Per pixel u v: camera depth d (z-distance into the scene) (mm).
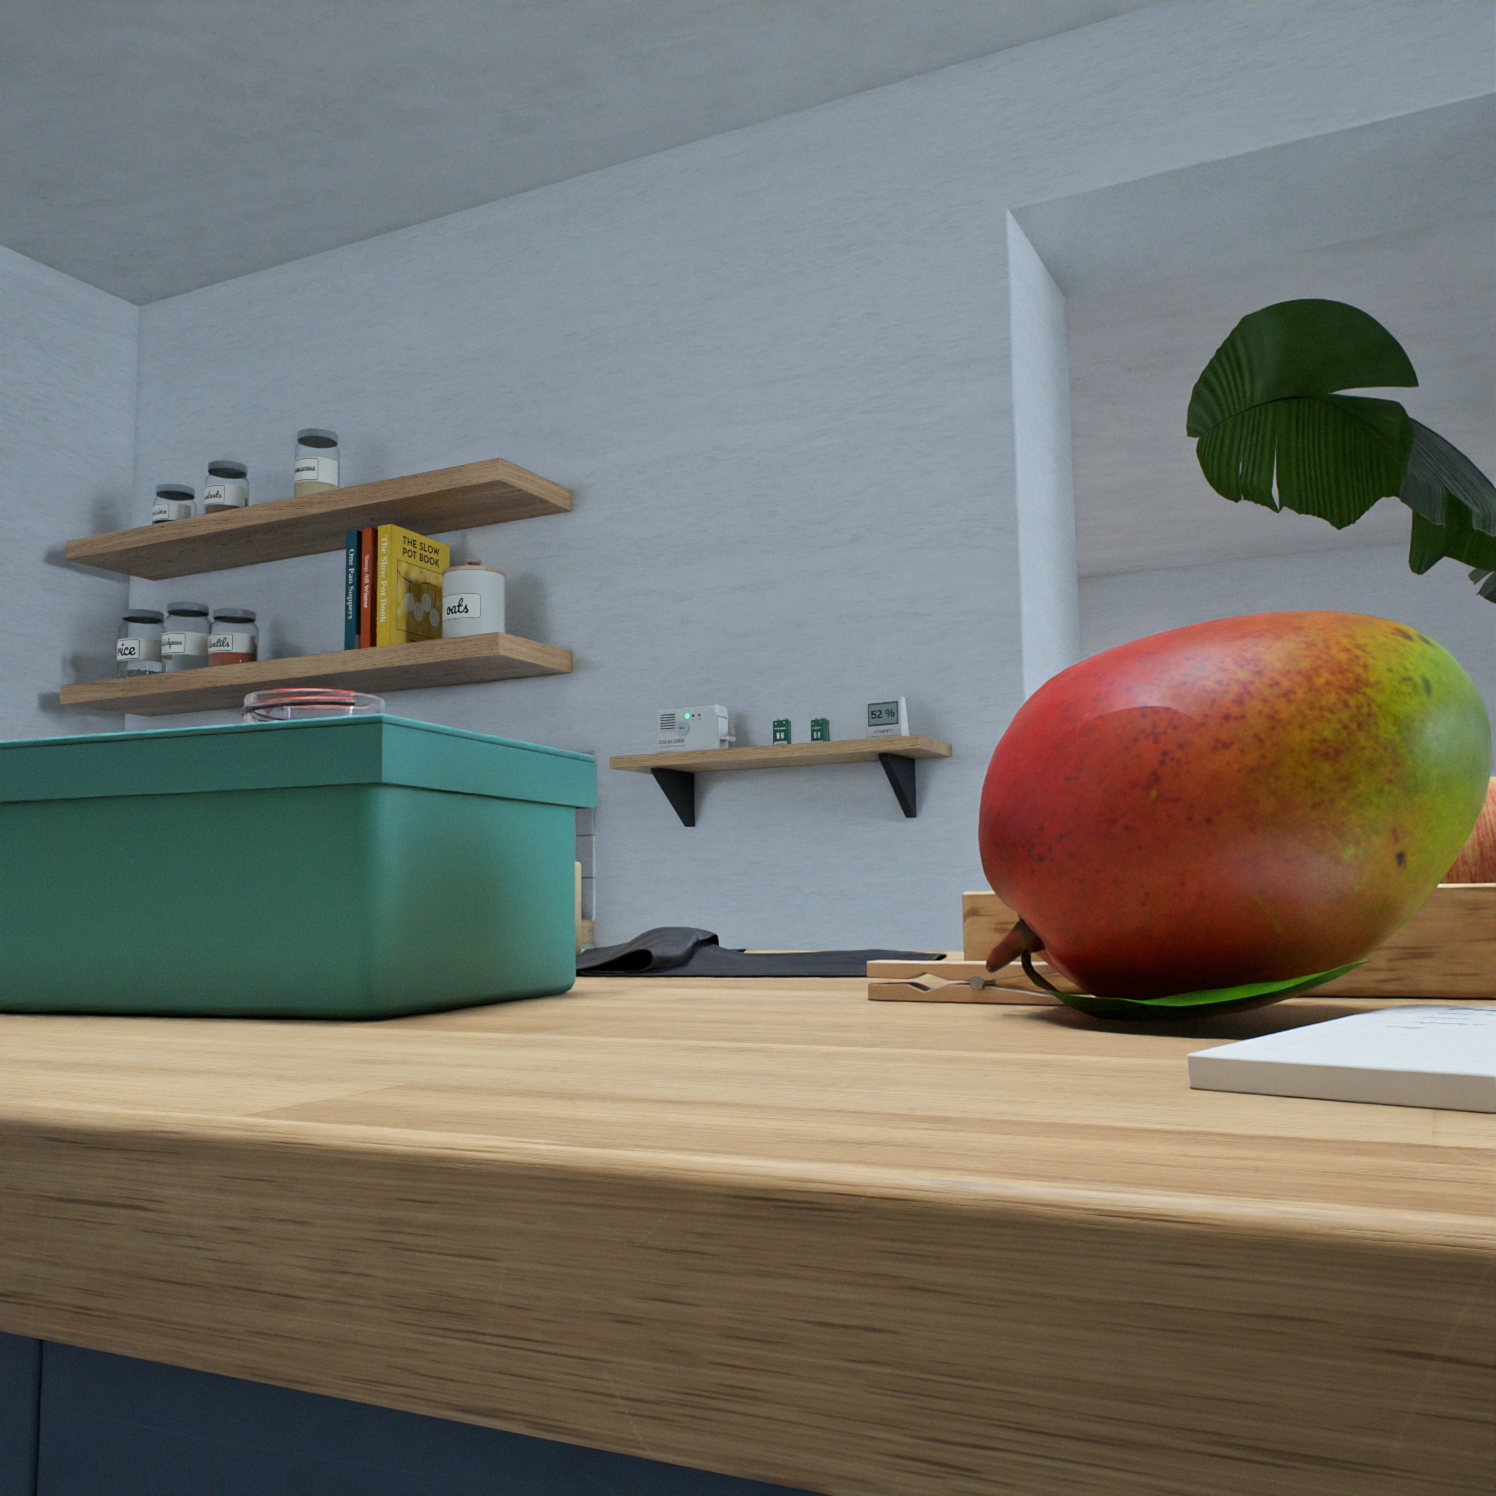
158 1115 226
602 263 2533
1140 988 356
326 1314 204
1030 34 2171
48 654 2851
